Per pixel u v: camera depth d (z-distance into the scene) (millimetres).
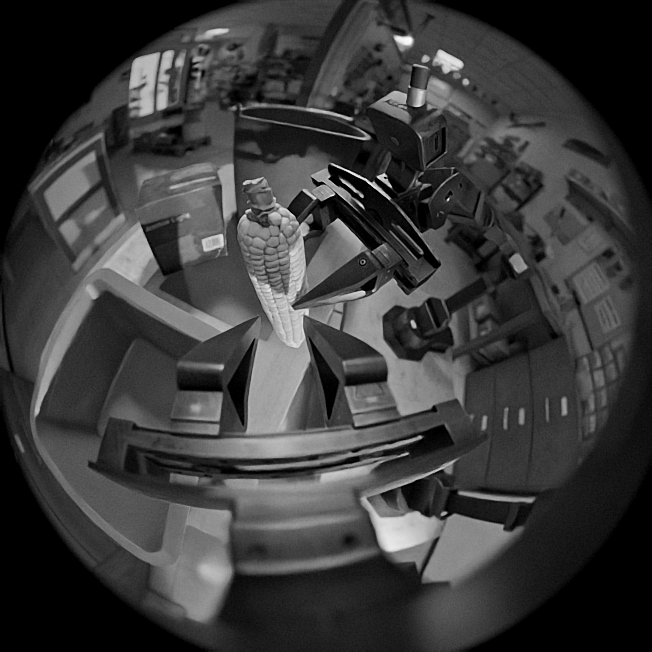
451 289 1829
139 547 51
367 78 881
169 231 242
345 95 927
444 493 301
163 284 305
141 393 222
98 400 167
